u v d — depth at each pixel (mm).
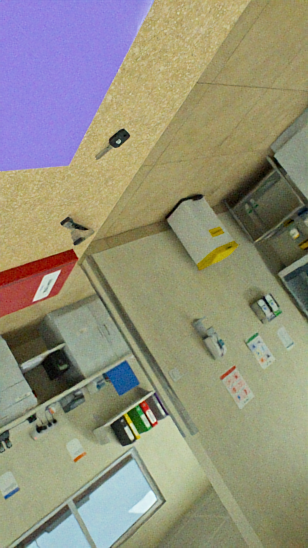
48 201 479
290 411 3054
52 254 638
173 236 3386
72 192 493
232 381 2900
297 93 2569
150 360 2630
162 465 4291
